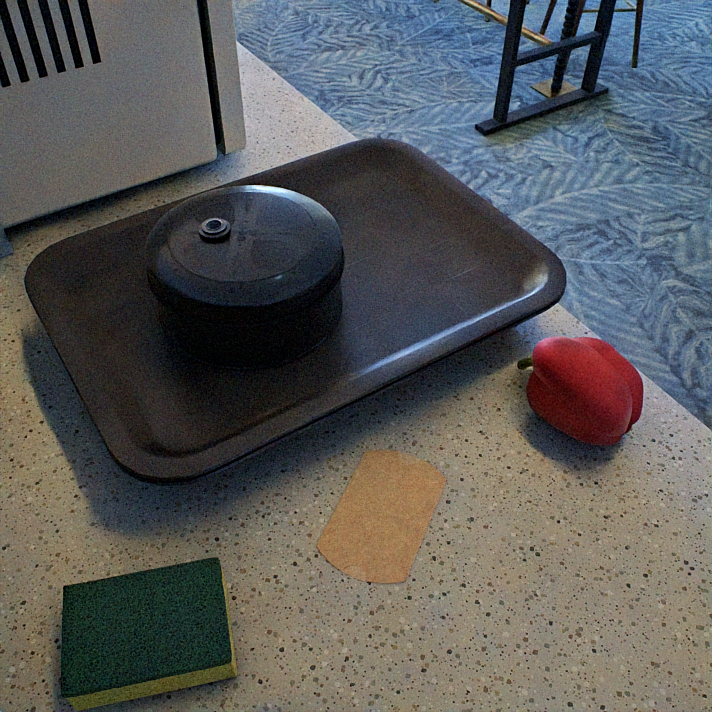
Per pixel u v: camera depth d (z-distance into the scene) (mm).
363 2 3488
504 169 2519
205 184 842
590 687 466
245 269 561
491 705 458
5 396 626
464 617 497
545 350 572
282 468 579
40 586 509
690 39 3255
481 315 633
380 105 2812
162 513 550
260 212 609
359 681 468
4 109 683
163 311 590
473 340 592
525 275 668
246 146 898
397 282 666
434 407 622
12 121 694
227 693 462
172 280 558
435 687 466
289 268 563
